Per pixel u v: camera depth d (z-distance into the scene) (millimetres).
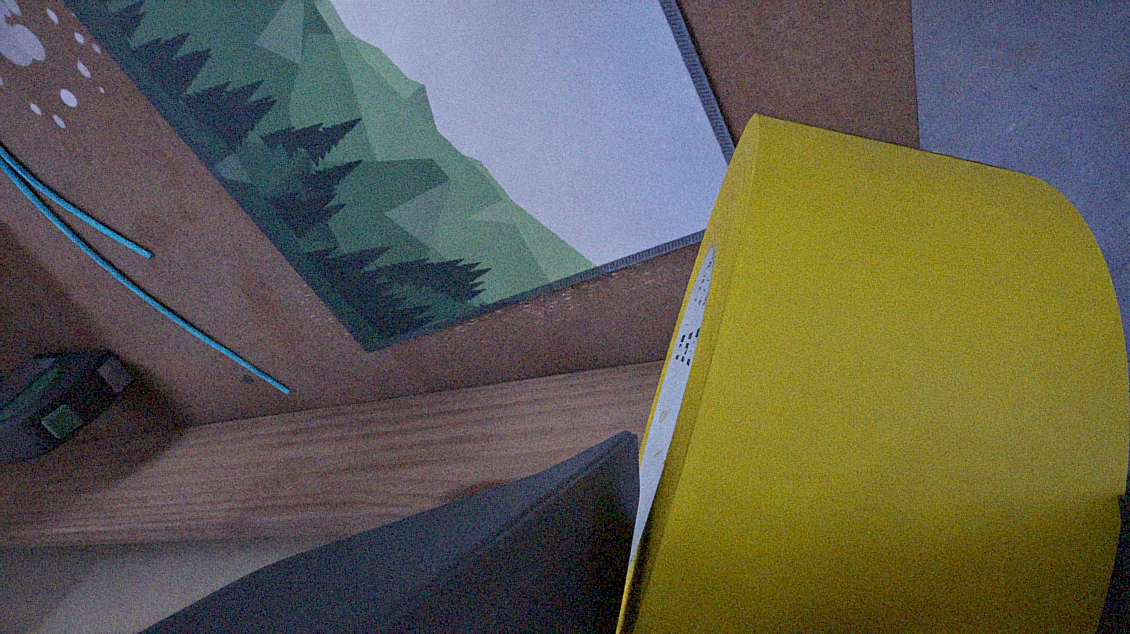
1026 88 992
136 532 385
